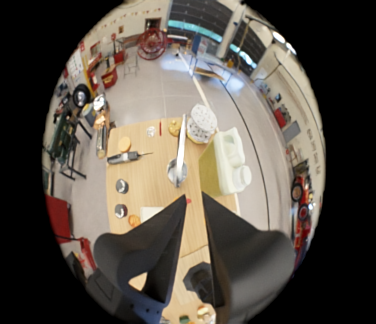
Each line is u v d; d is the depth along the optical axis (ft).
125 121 4.699
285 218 5.849
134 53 8.651
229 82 10.175
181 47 12.550
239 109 8.049
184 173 1.472
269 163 7.055
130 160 1.394
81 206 2.511
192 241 1.311
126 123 4.677
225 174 0.963
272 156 7.765
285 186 7.499
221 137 1.098
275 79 11.073
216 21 6.559
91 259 1.550
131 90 5.584
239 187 0.895
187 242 1.291
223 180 0.970
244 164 5.798
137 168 1.466
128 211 1.226
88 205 2.759
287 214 6.221
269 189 5.975
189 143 1.832
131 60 4.971
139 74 6.464
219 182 1.031
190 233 1.349
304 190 4.635
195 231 1.375
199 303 0.804
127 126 1.641
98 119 2.811
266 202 5.446
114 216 1.124
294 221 6.892
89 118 3.338
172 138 1.781
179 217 0.201
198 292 0.734
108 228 2.873
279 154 9.044
